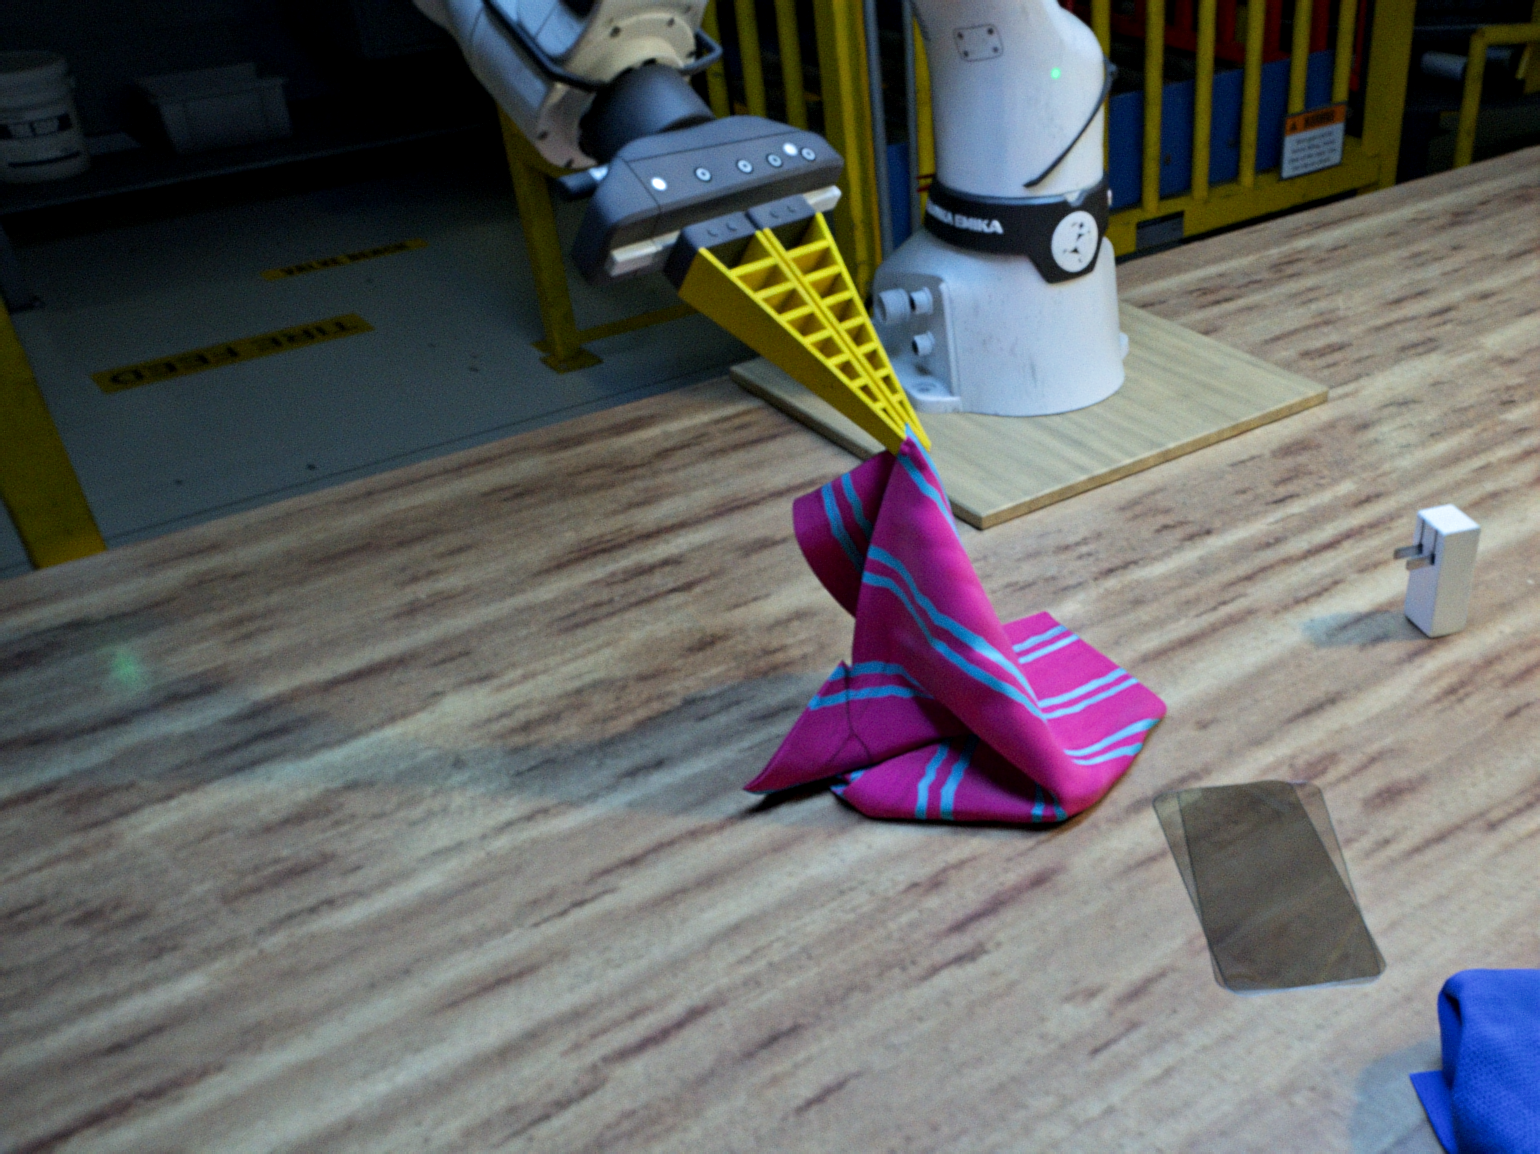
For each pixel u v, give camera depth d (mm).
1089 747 770
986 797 731
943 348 1078
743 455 1058
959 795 731
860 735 752
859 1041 626
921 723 763
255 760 781
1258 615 888
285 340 3450
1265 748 785
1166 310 1271
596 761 779
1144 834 730
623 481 1028
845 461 1050
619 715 811
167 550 956
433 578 927
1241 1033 629
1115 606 896
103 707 820
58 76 3661
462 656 858
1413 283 1318
